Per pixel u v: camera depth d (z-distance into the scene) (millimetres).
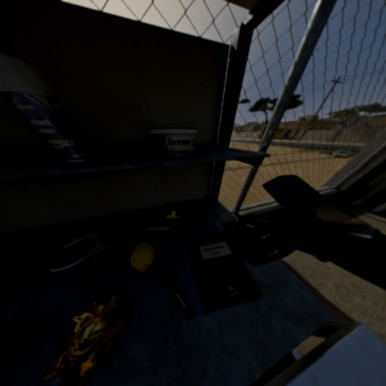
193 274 317
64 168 176
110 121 308
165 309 254
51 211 428
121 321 228
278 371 528
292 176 139
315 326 230
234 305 259
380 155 1351
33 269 332
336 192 1649
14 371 189
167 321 238
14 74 138
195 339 217
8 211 380
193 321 238
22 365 193
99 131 315
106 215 527
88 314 238
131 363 194
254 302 264
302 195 113
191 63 283
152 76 276
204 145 445
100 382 180
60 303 264
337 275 883
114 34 223
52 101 170
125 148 364
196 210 585
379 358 246
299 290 283
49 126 175
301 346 590
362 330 281
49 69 226
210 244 390
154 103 312
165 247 394
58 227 483
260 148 702
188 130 220
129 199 506
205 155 276
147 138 364
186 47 263
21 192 355
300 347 587
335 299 756
